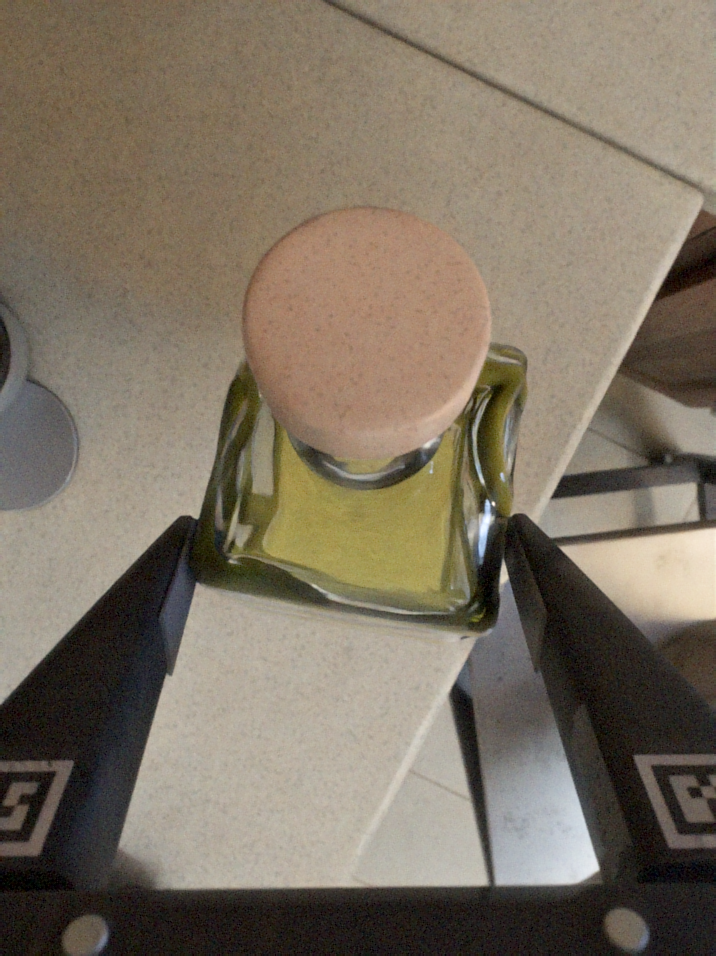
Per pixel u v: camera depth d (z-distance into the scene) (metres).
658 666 0.158
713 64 0.430
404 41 0.441
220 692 0.469
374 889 0.110
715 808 0.128
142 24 0.438
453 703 1.183
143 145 0.443
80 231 0.448
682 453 1.265
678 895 0.109
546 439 0.450
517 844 0.678
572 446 0.451
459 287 0.122
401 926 0.105
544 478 0.452
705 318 0.737
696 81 0.431
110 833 0.139
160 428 0.457
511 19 0.431
